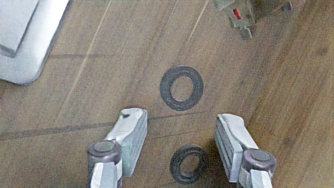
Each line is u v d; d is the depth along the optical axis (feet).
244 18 0.567
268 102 0.700
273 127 0.650
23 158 0.486
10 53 0.417
